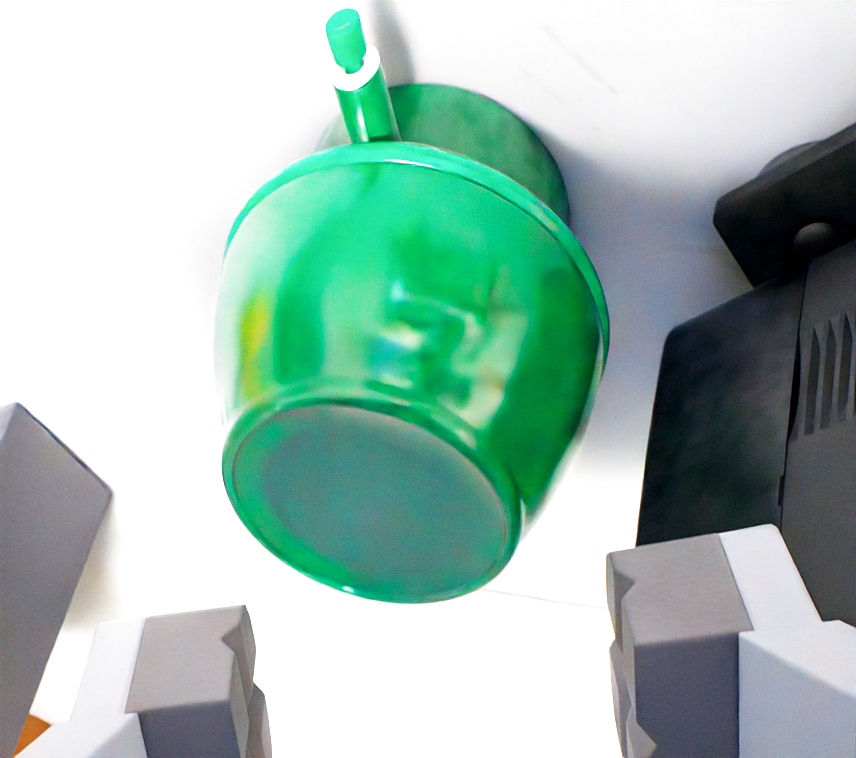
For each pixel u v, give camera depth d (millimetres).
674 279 222
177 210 239
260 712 136
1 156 241
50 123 232
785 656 109
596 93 200
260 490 204
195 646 126
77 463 304
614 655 133
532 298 185
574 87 200
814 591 175
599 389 246
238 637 128
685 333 212
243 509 208
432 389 181
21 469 293
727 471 193
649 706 117
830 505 178
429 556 206
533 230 188
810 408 187
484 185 187
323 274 184
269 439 194
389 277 181
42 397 292
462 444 182
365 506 200
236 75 214
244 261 196
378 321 181
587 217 217
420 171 186
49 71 223
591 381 198
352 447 190
